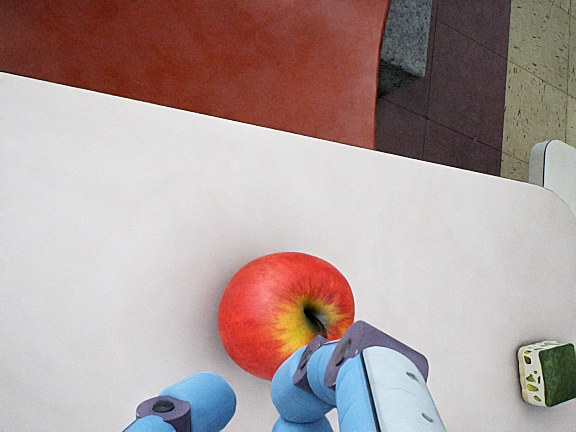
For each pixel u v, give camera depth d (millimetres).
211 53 653
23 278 244
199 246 289
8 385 236
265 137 318
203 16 655
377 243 352
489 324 396
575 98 1831
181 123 292
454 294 382
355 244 342
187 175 290
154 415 159
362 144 722
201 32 651
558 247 450
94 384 254
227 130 306
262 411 296
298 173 327
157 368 270
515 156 1627
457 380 373
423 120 1445
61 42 546
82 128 265
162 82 609
